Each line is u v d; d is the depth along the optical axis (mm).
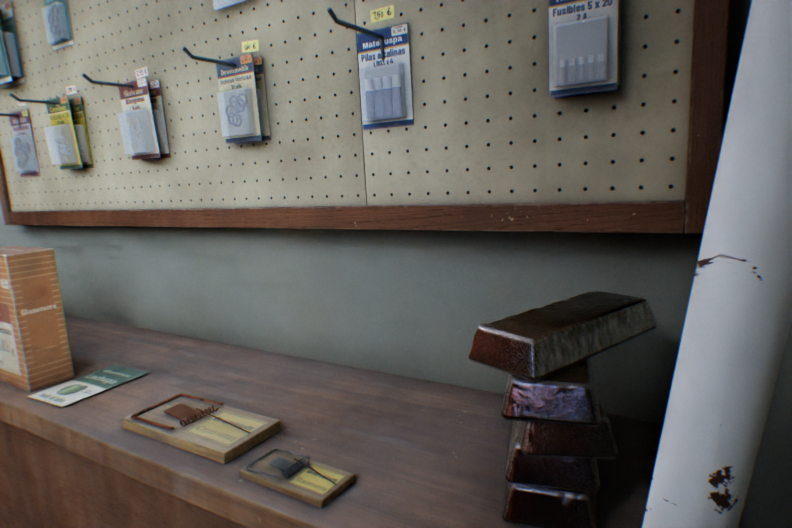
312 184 699
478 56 551
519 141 544
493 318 629
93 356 856
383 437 542
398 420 578
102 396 689
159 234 943
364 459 502
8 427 768
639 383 554
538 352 377
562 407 369
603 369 571
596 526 384
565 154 523
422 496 440
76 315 1150
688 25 451
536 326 407
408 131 610
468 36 553
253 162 748
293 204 722
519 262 600
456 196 592
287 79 689
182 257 920
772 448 501
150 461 522
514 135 546
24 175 1097
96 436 578
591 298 483
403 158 619
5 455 793
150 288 987
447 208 592
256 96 696
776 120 115
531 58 523
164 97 824
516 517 397
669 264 519
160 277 964
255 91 695
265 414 610
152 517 596
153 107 837
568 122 516
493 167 564
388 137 625
